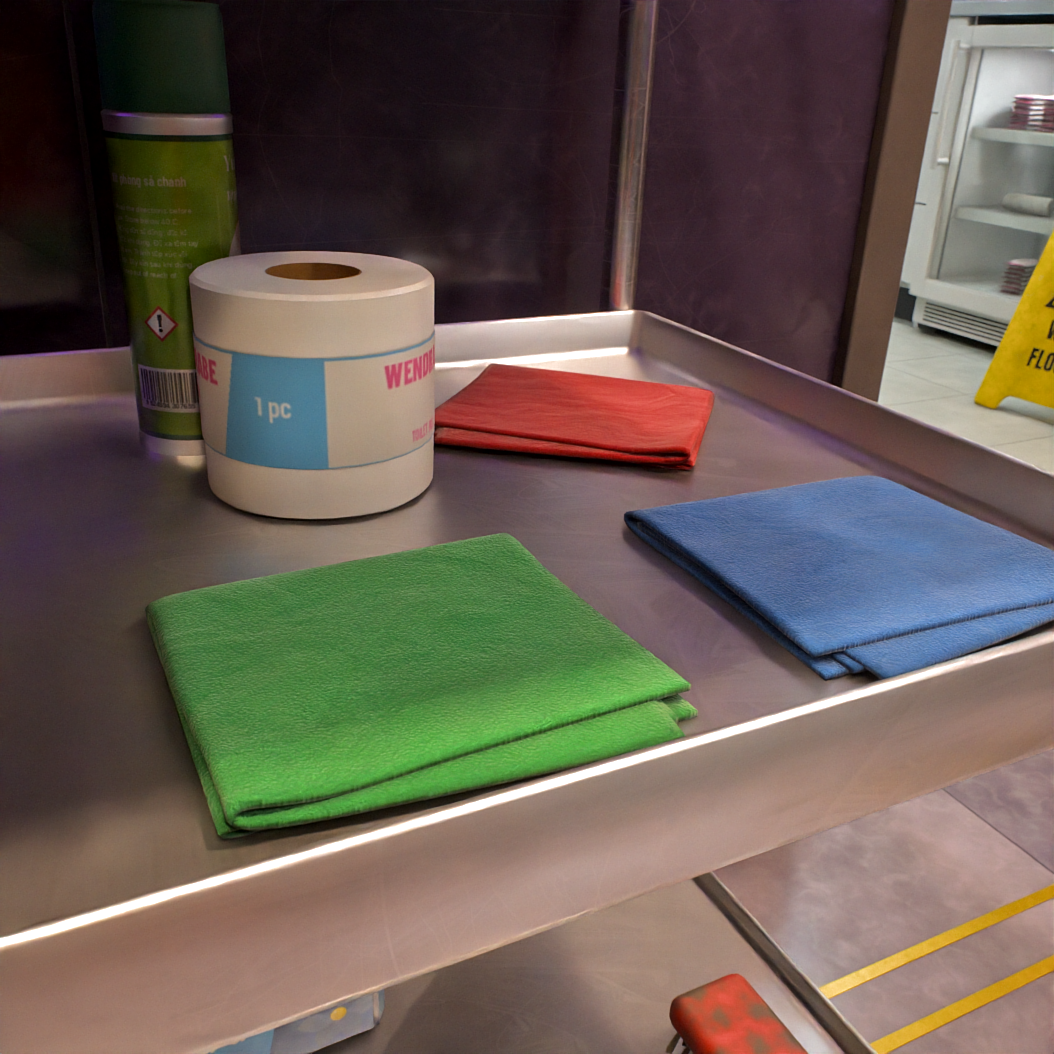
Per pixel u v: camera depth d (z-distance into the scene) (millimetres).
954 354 2904
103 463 501
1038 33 2599
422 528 448
